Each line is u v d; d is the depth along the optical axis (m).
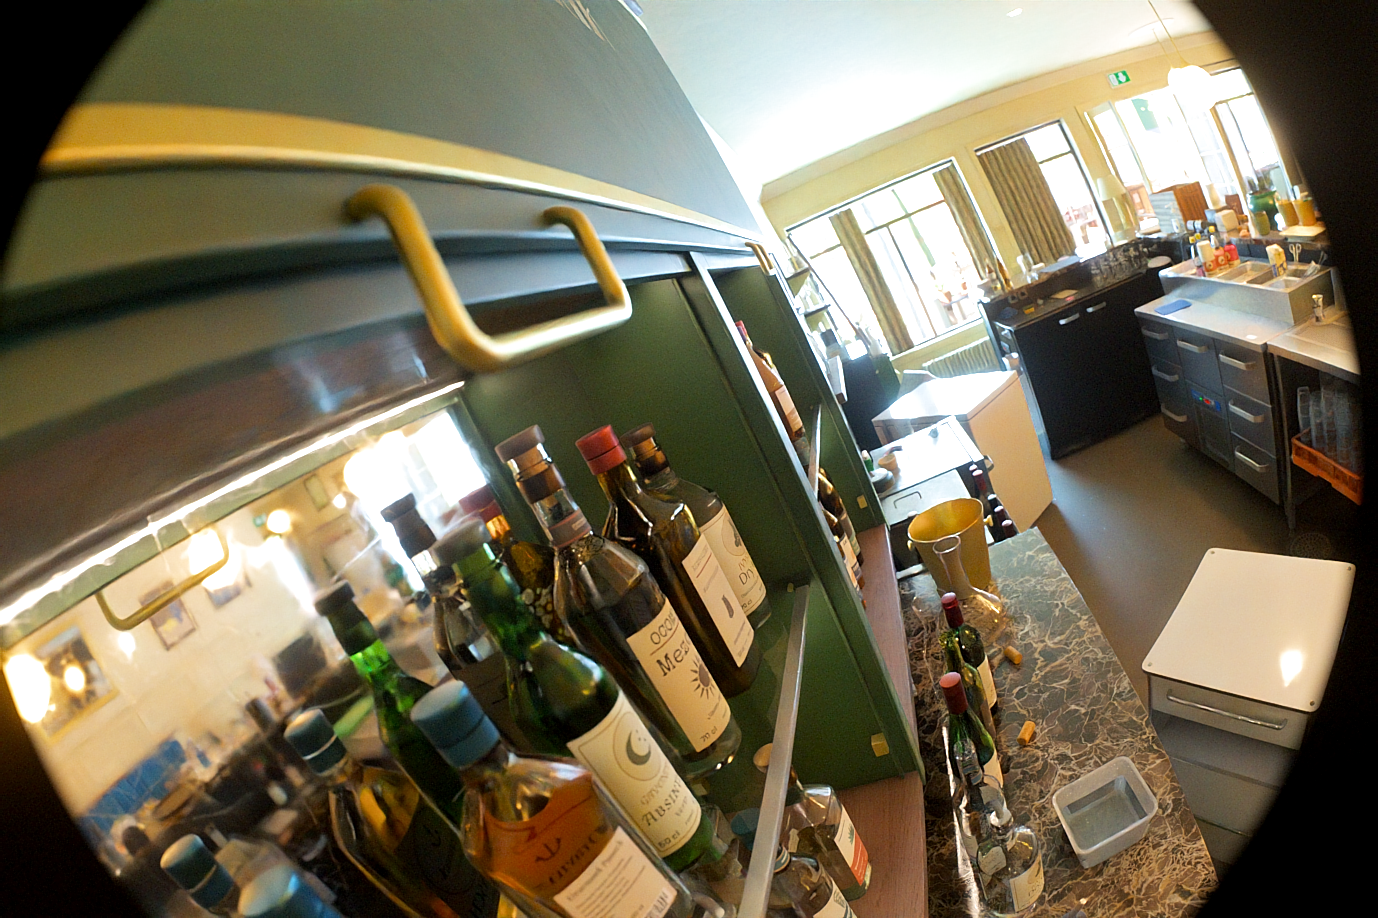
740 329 1.267
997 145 5.276
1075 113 4.830
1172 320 2.251
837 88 3.237
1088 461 3.360
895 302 6.123
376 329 0.190
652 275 0.497
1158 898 0.463
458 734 0.259
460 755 0.260
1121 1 2.450
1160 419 3.209
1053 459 3.615
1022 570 1.410
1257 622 0.768
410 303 0.201
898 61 3.017
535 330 0.196
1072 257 3.539
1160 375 2.566
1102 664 0.959
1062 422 3.481
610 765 0.335
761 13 1.830
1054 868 0.637
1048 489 3.188
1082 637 1.064
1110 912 0.500
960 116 5.237
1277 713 0.606
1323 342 1.202
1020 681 1.070
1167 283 2.500
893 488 2.347
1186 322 2.116
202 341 0.117
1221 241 2.128
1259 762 0.686
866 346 3.889
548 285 0.309
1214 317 1.967
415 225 0.153
